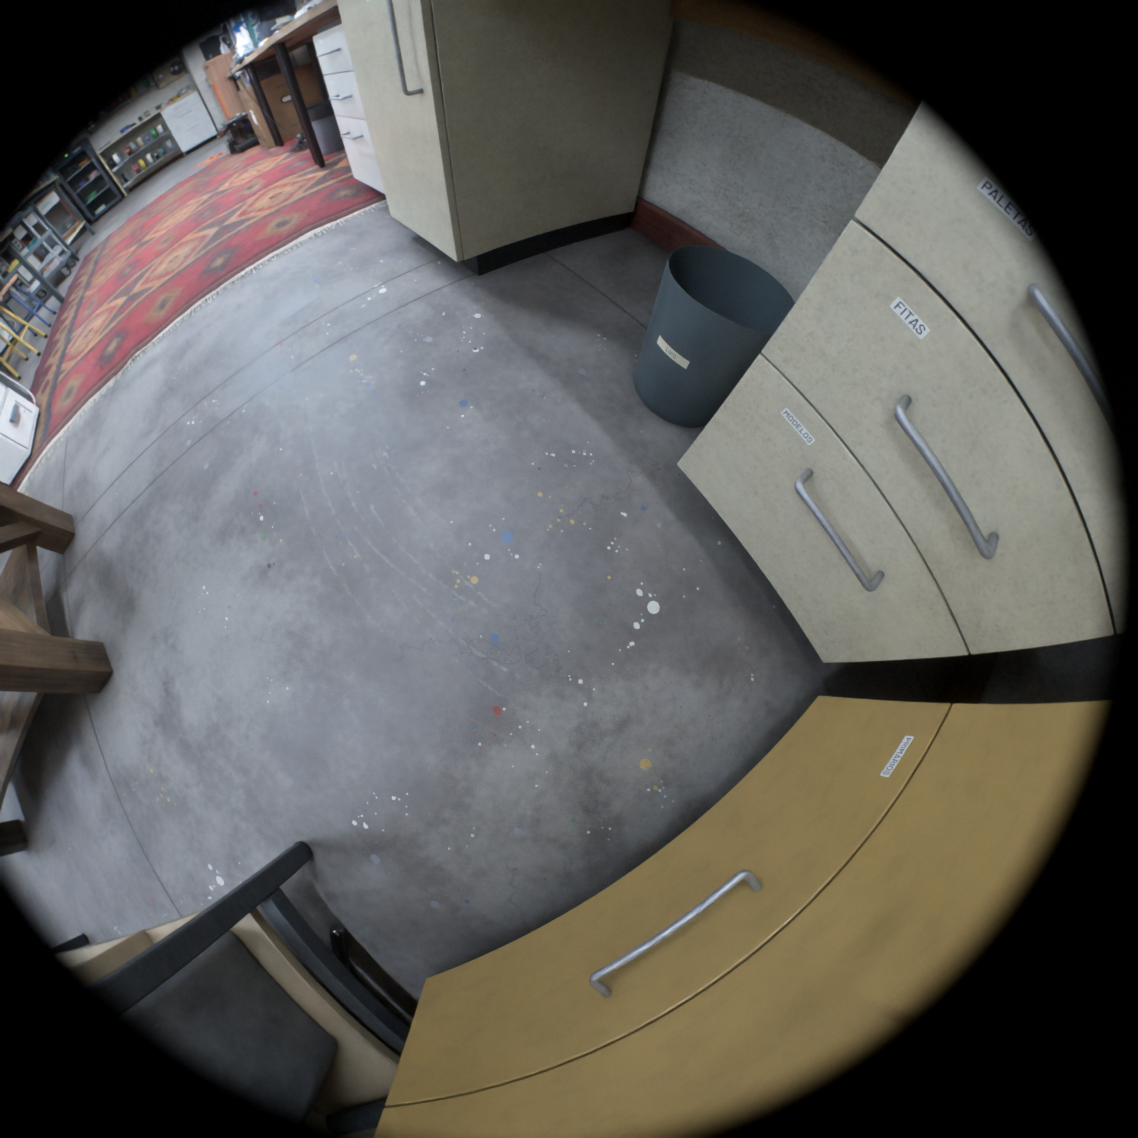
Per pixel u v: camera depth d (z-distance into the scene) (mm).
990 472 154
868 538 308
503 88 366
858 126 236
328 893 443
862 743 307
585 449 647
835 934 144
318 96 1239
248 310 799
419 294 773
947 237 95
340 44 364
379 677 547
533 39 280
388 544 604
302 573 591
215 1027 140
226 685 537
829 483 324
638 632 563
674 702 533
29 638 352
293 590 583
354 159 826
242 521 619
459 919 438
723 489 495
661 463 640
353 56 326
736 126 418
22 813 386
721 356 463
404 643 561
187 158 1984
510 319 740
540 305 753
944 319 134
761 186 497
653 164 650
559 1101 109
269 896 328
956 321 127
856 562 309
